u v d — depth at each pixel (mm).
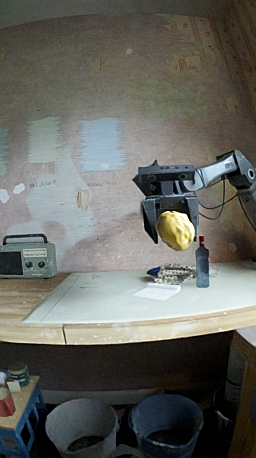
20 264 815
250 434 286
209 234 991
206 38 980
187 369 996
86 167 965
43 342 394
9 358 958
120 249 975
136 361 985
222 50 984
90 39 955
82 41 953
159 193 540
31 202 957
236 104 989
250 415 282
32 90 948
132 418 642
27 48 941
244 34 842
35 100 950
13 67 940
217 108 987
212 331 408
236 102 990
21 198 955
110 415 703
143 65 969
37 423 702
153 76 972
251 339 291
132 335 401
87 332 398
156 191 523
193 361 997
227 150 990
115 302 534
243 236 998
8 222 953
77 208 965
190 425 689
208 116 985
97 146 965
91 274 894
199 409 657
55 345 968
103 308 494
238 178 665
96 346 976
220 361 1003
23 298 572
